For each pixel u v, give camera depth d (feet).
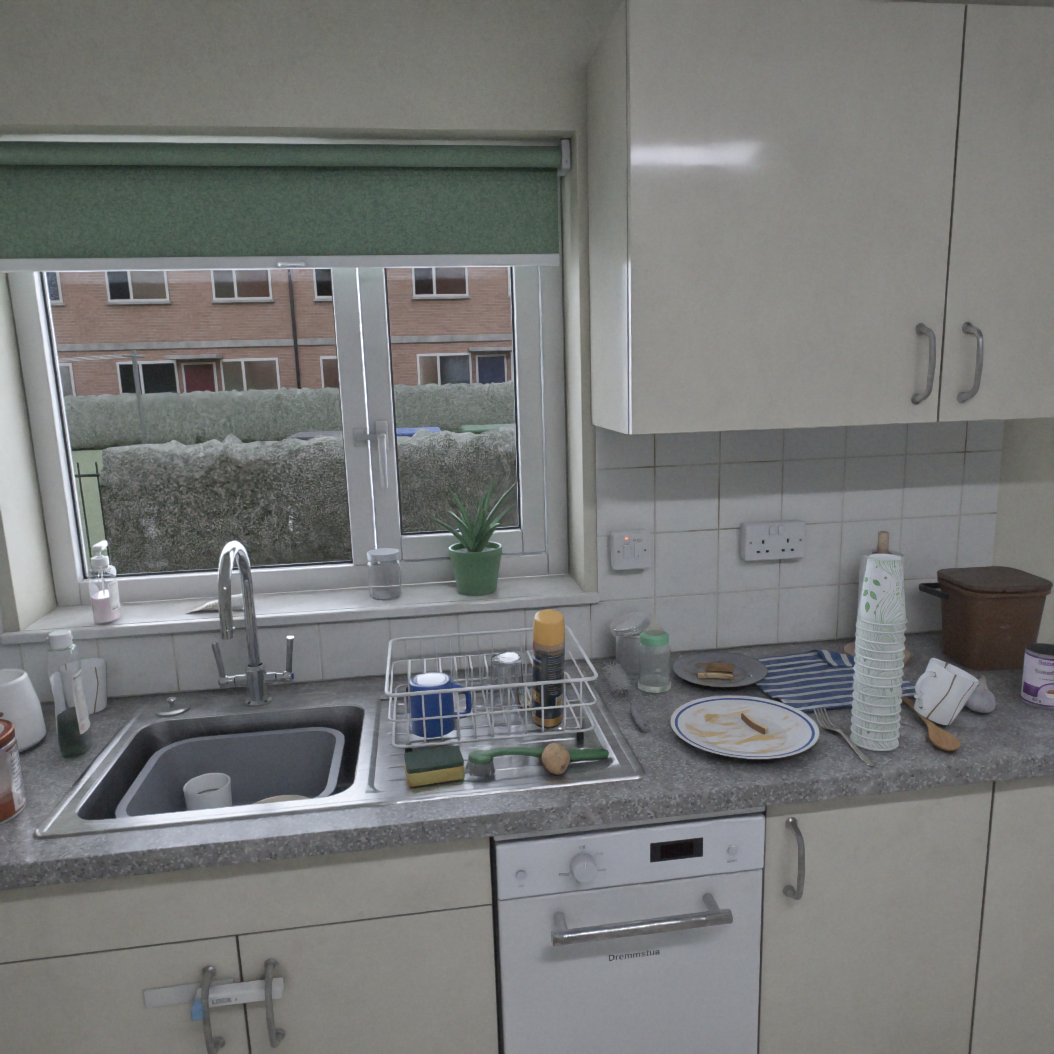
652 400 4.682
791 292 4.680
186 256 5.444
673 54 4.337
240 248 5.484
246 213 5.448
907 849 4.552
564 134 5.450
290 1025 4.196
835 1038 4.733
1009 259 4.837
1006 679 5.469
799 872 4.305
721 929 4.418
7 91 4.853
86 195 5.288
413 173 5.561
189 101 5.004
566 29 5.241
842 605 6.301
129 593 6.058
